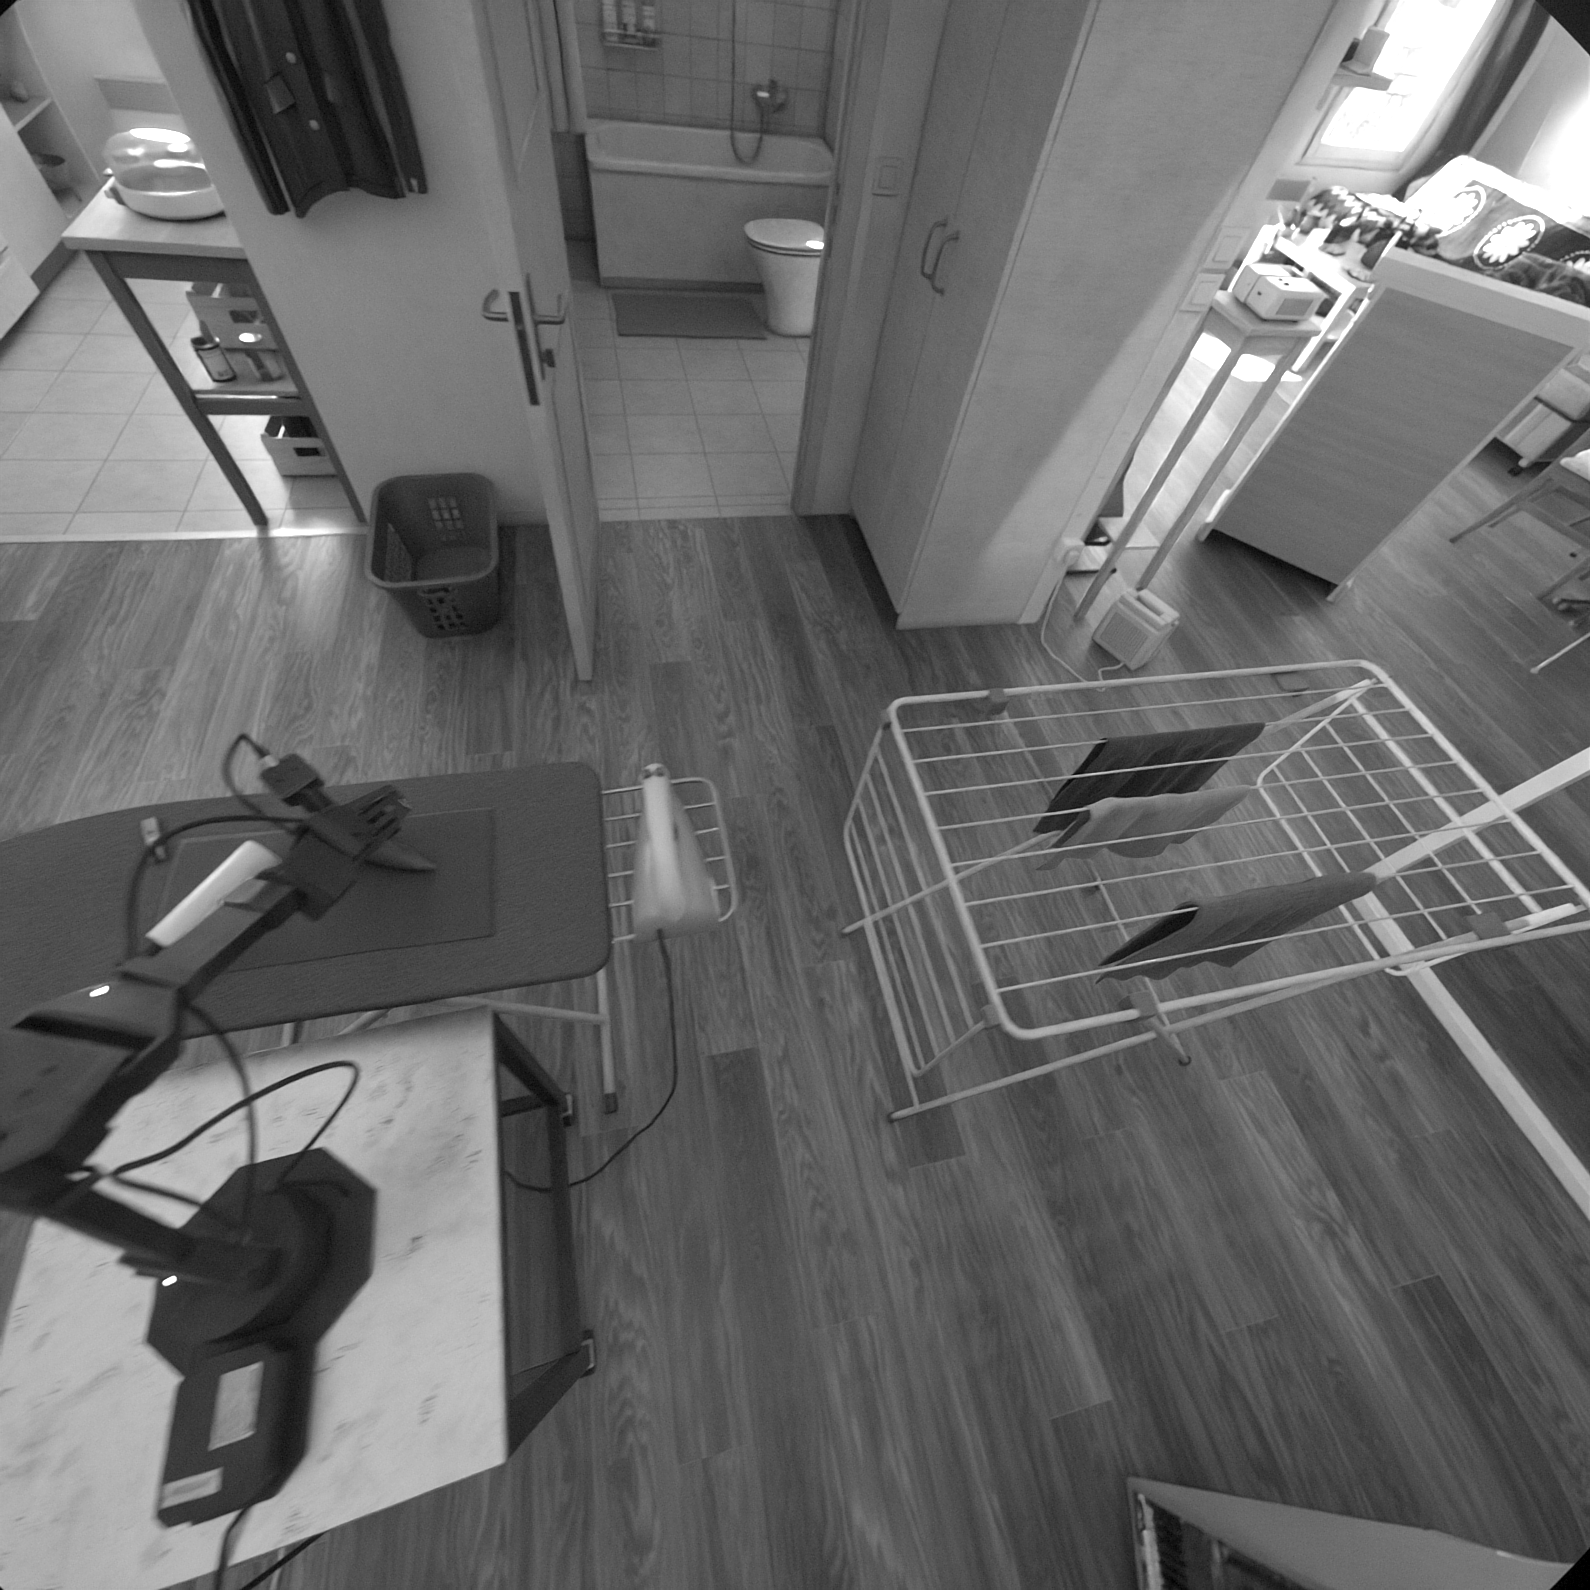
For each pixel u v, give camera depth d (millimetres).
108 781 1884
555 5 3047
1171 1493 1209
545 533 2652
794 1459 1273
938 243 1886
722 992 1743
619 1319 1358
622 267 3826
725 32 3637
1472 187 4522
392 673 2195
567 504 1823
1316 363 4374
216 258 1893
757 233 3422
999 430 1949
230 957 578
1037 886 2011
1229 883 2089
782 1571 1195
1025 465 2064
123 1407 679
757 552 2720
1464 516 3489
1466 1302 1536
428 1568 1156
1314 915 1043
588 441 2376
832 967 1810
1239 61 1379
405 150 1687
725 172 3564
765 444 3163
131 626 2190
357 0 1485
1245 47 1363
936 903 1946
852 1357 1364
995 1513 1263
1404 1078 1806
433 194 1824
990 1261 1478
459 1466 678
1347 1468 1355
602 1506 1215
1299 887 981
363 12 1497
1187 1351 1428
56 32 3203
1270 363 4301
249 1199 627
